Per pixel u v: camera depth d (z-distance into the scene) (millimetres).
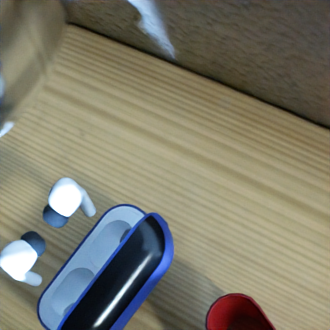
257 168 316
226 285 297
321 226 297
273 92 322
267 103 332
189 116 336
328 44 258
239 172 317
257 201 309
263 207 307
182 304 298
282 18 260
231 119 329
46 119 356
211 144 327
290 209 304
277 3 253
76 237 324
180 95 342
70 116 353
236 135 325
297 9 249
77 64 365
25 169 346
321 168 308
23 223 334
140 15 329
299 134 318
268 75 310
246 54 304
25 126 357
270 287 292
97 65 362
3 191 344
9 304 318
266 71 308
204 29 306
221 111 333
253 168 316
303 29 259
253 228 304
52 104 359
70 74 364
